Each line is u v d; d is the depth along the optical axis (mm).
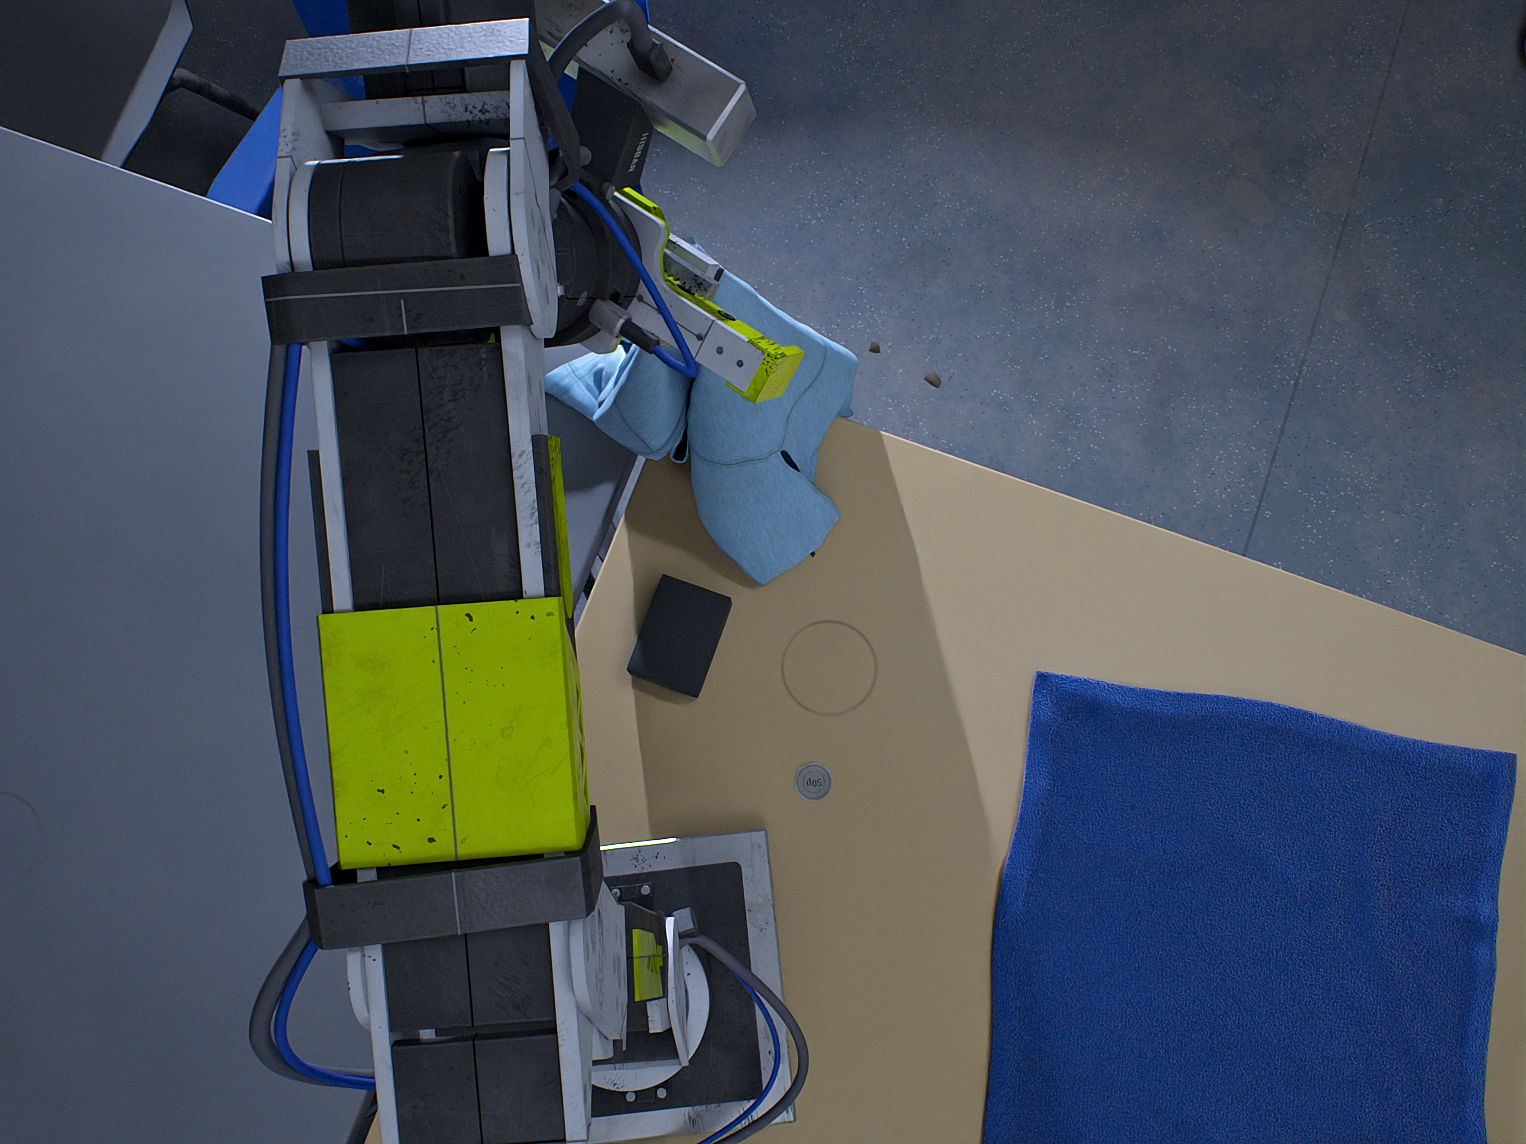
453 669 372
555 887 372
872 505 913
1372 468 1672
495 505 373
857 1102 829
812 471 916
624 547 907
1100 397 1695
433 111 400
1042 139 1775
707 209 1756
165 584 904
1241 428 1685
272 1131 827
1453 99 1784
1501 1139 821
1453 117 1778
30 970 849
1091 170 1764
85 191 968
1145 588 898
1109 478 1672
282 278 355
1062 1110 823
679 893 826
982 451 1681
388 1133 380
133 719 884
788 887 857
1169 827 859
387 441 372
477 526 374
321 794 872
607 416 781
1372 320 1716
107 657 893
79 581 904
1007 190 1759
